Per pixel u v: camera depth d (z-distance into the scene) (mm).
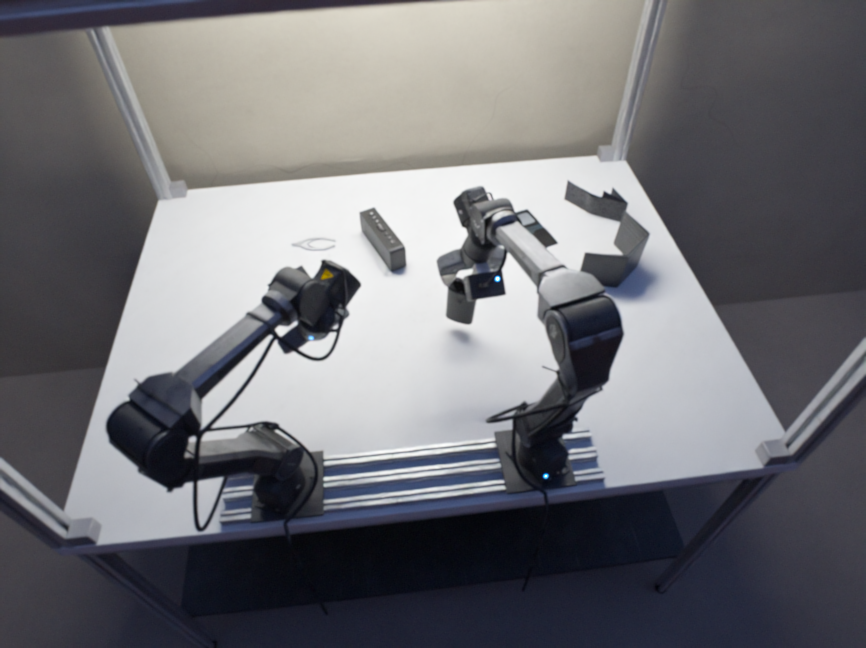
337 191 1674
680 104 1730
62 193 1714
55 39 1394
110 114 1553
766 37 1598
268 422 969
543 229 1540
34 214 1756
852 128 1860
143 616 1699
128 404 694
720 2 1512
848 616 1652
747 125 1810
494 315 1347
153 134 1612
